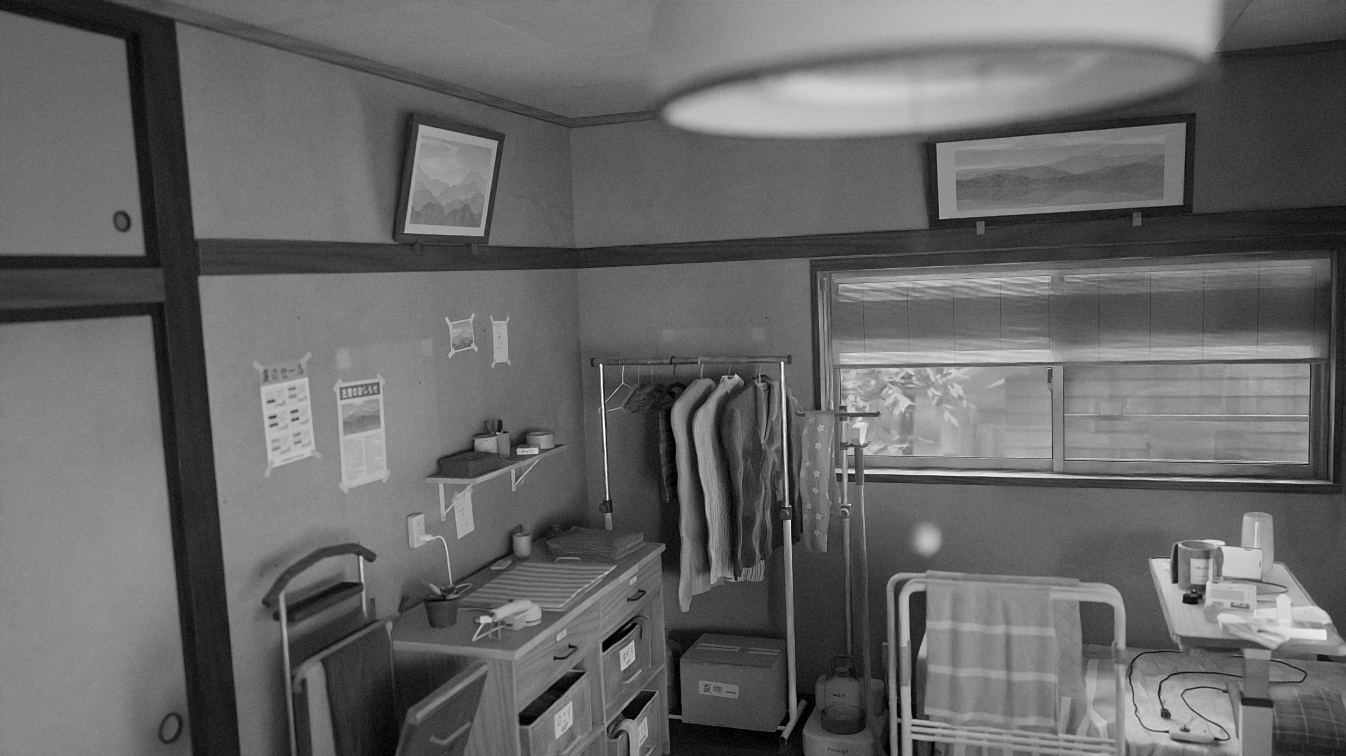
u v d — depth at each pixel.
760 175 4.096
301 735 2.520
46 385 2.100
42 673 2.088
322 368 2.875
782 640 4.112
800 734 4.051
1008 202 3.759
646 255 4.269
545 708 3.146
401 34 2.763
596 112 4.193
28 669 2.060
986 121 1.102
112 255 2.248
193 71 2.450
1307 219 3.468
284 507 2.730
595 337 4.411
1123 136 3.565
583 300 4.411
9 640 2.023
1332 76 3.419
